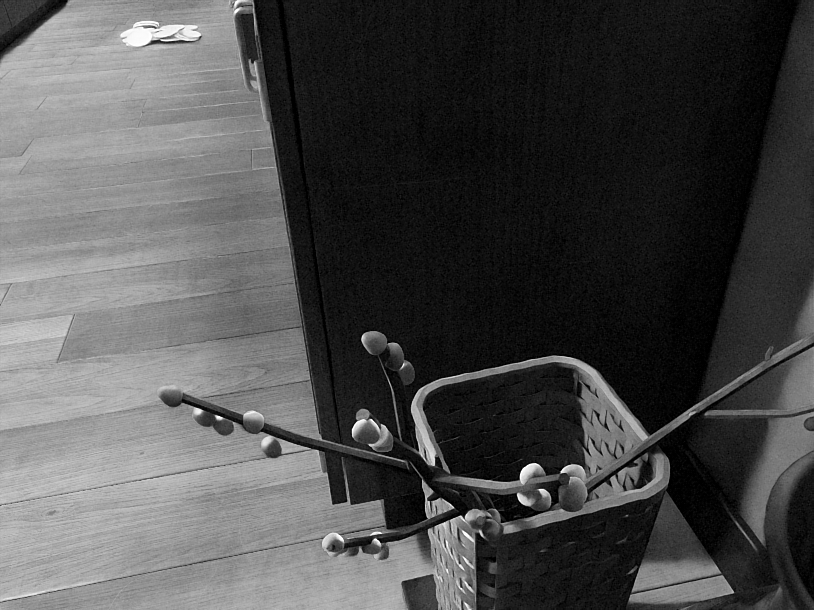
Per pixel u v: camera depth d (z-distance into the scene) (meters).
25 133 2.151
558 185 0.600
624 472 0.548
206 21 3.467
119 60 2.875
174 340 1.200
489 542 0.455
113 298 1.325
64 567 0.825
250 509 0.884
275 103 0.517
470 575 0.488
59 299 1.330
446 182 0.577
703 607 0.346
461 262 0.623
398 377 0.268
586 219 0.625
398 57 0.514
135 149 1.993
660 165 0.609
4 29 2.997
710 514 0.781
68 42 3.195
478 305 0.653
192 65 2.758
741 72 0.577
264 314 1.255
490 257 0.626
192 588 0.794
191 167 1.862
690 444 0.825
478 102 0.545
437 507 0.540
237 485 0.919
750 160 0.625
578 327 0.692
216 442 0.988
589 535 0.473
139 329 1.233
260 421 0.288
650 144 0.596
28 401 1.082
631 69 0.556
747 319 0.682
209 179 1.787
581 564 0.491
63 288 1.364
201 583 0.798
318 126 0.530
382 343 0.246
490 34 0.519
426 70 0.524
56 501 0.911
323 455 0.719
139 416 1.041
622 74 0.557
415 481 0.766
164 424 1.024
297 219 0.571
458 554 0.493
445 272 0.625
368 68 0.514
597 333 0.701
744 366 0.698
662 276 0.678
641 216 0.635
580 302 0.675
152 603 0.780
